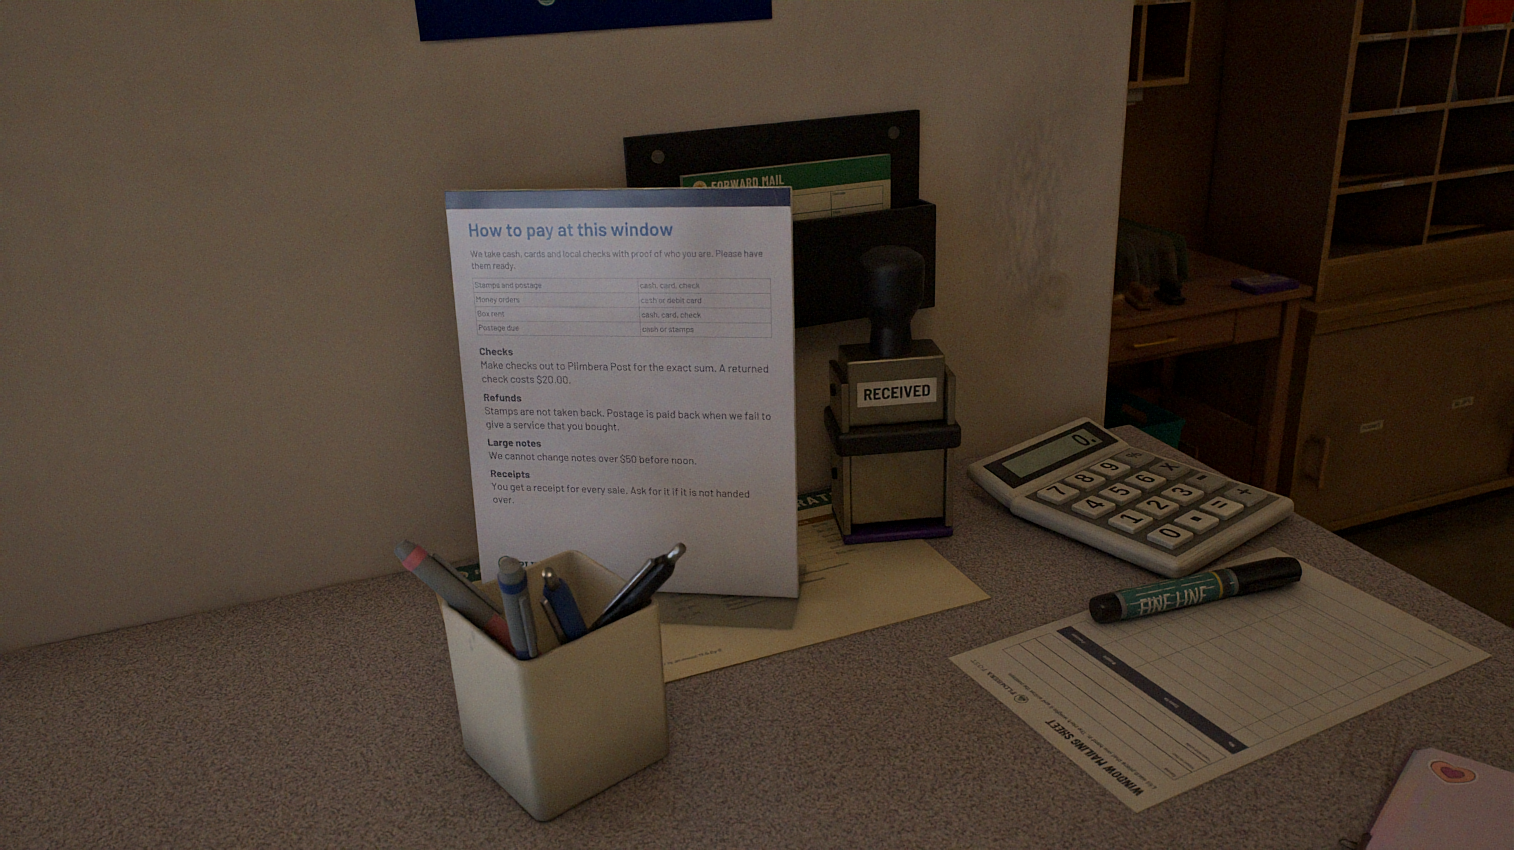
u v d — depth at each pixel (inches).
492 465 27.81
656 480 27.25
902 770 21.99
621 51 27.69
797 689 24.51
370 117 26.22
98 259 25.23
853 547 30.06
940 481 29.95
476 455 27.80
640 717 21.80
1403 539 118.74
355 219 26.82
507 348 26.95
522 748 20.53
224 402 27.12
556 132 27.77
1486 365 117.79
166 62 24.47
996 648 25.57
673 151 28.69
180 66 24.59
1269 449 107.96
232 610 28.48
